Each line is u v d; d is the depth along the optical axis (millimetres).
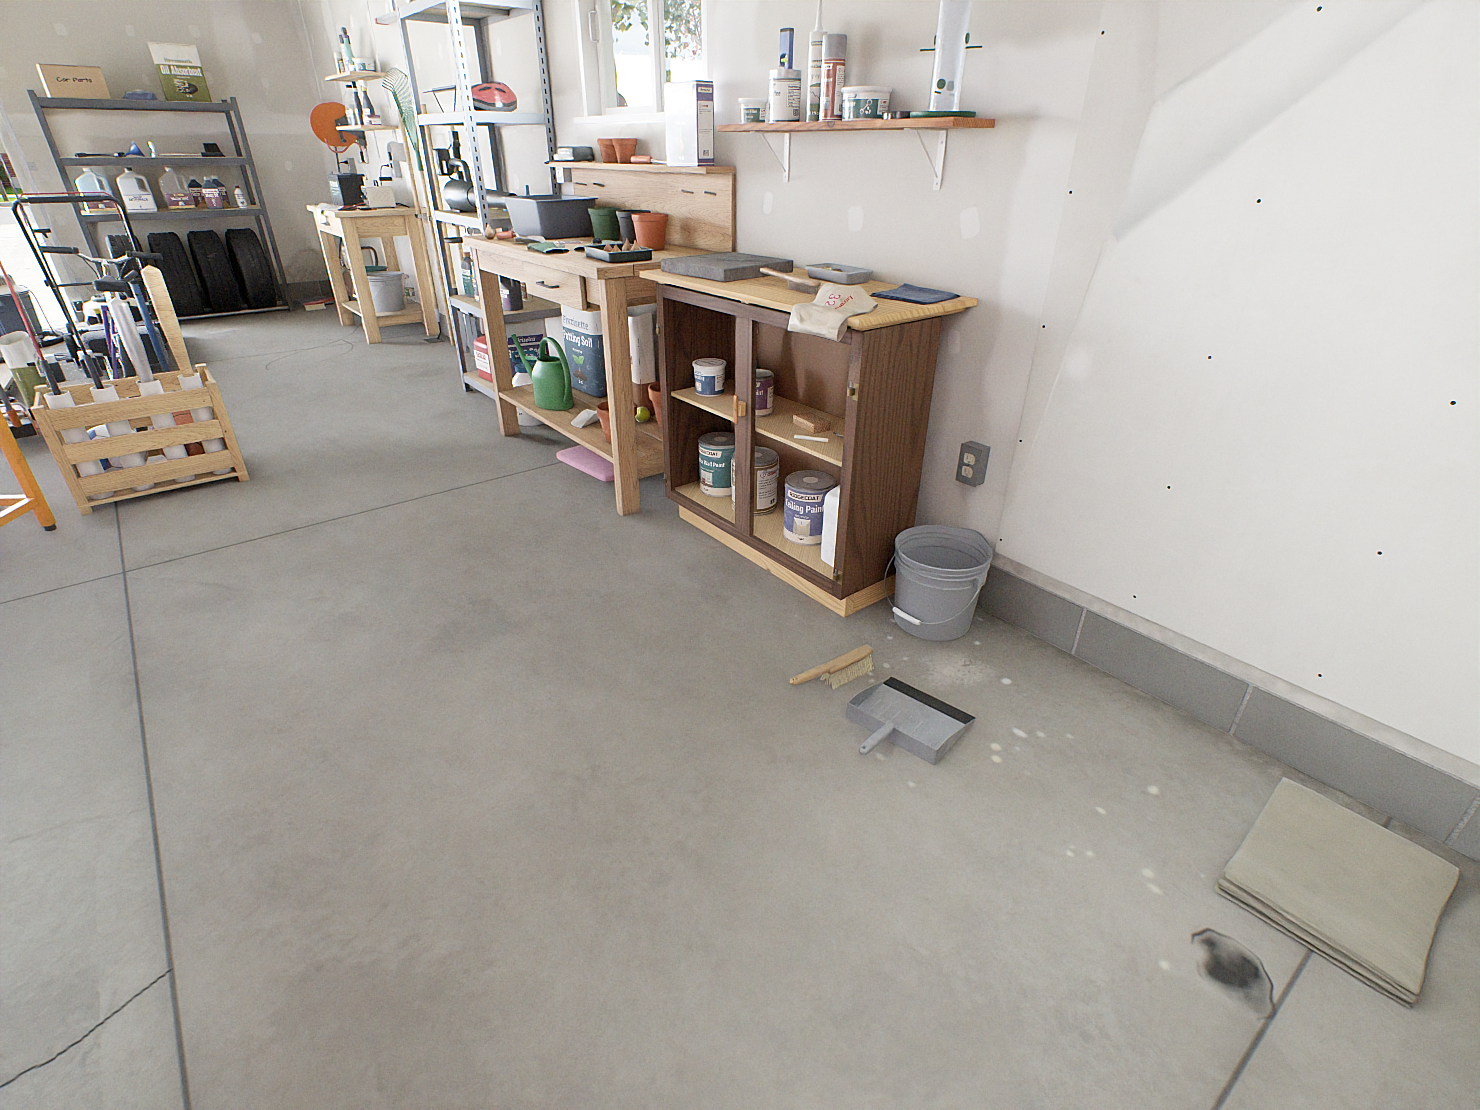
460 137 4227
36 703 1851
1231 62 1380
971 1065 1127
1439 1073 1120
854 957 1277
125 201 5436
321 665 1990
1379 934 1292
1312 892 1370
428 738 1746
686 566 2468
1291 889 1363
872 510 2054
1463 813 1447
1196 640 1755
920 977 1247
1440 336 1268
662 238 2722
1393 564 1414
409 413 3874
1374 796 1560
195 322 5853
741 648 2065
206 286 6094
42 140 5338
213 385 2888
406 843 1483
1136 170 1558
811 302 1869
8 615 2197
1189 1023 1183
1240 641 1677
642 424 3063
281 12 5876
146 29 5450
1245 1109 1077
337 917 1340
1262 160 1387
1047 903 1370
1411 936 1299
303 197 6421
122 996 1214
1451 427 1291
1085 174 1640
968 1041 1158
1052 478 1925
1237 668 1706
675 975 1248
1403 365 1317
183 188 5913
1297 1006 1207
